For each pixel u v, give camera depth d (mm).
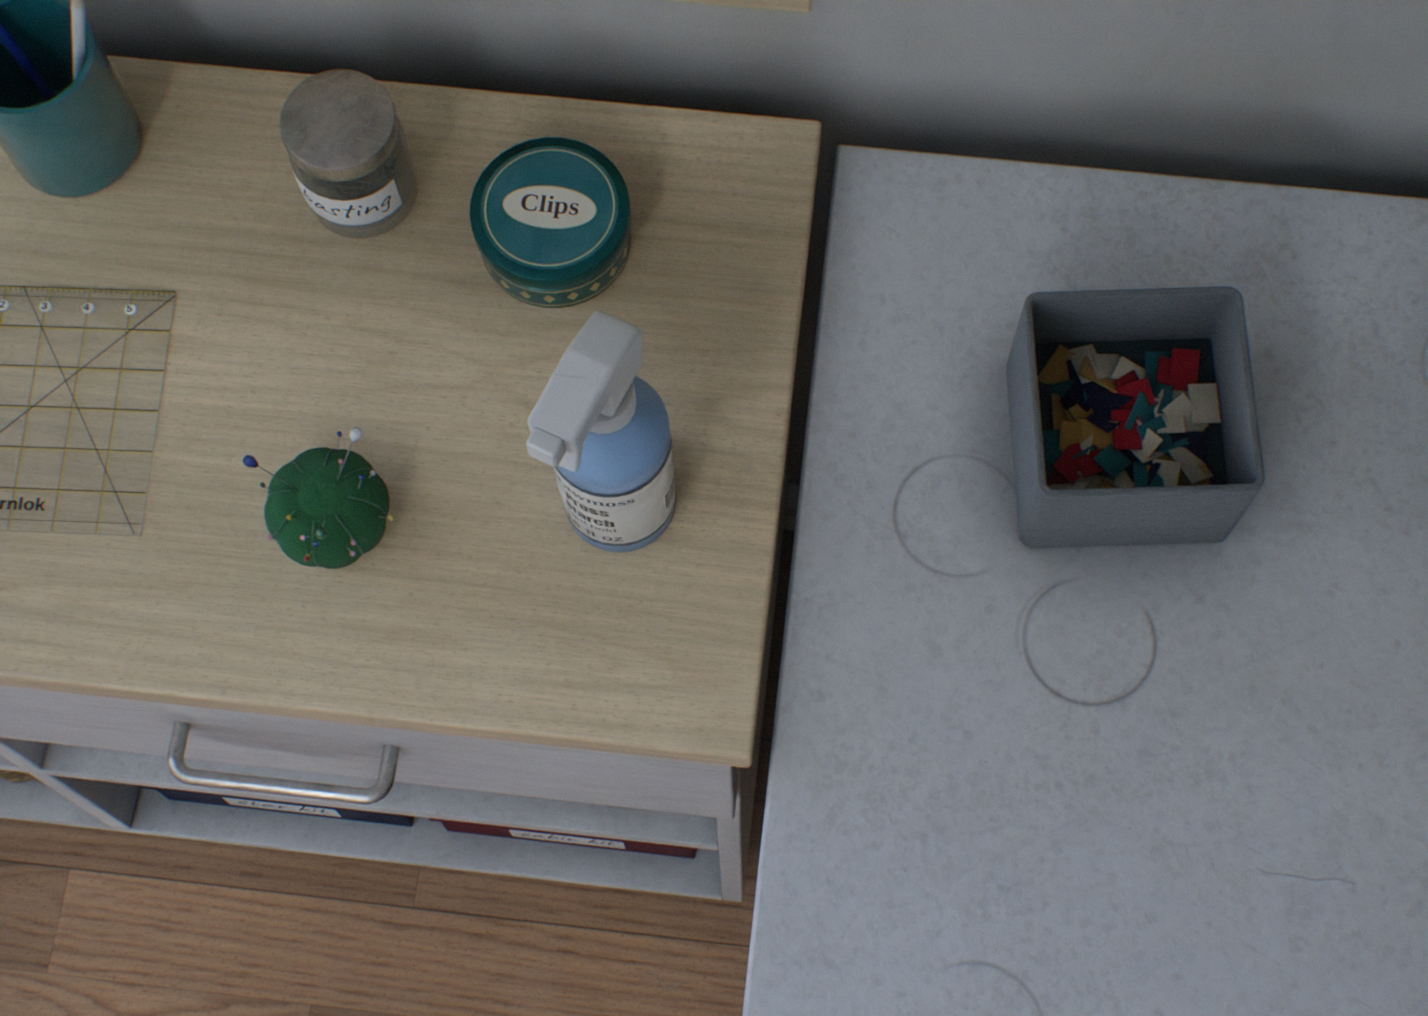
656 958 1847
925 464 1188
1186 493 1085
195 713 1215
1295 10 1135
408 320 1203
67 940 1863
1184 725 1134
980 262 1230
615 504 1073
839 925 1101
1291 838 1112
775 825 1120
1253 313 1216
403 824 1784
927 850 1114
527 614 1142
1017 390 1157
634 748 1121
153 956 1857
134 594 1150
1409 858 1107
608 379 962
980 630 1154
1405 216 1235
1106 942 1095
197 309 1208
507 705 1125
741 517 1158
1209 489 1084
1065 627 1154
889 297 1224
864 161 1254
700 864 1776
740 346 1193
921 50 1216
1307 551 1166
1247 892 1103
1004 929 1099
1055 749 1131
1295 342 1209
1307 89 1207
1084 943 1095
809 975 1093
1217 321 1156
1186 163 1302
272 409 1186
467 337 1199
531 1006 1835
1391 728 1131
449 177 1234
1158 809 1119
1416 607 1154
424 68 1301
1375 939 1093
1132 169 1317
